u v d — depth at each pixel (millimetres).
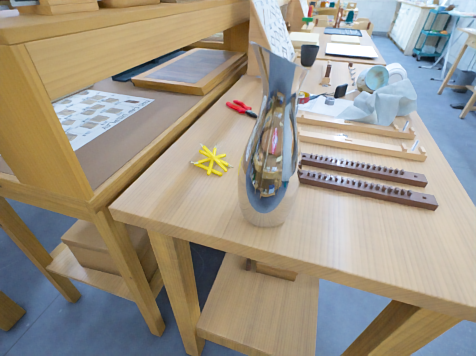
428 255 376
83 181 432
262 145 321
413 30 5173
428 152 610
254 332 812
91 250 861
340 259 368
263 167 330
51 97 348
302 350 774
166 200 458
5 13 380
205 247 1412
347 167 528
